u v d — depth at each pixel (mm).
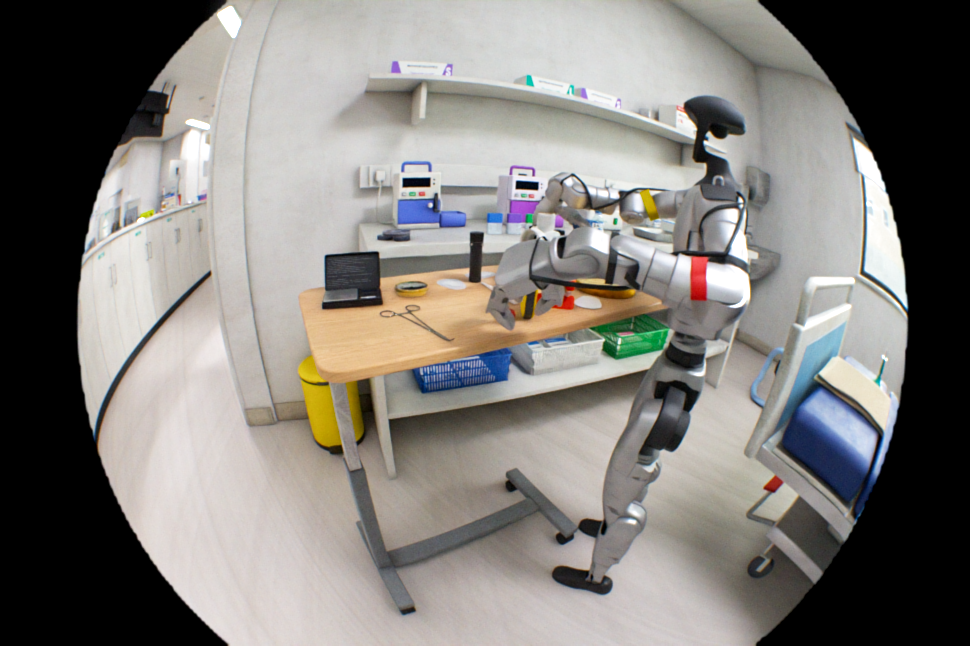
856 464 422
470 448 1565
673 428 632
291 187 1262
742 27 1289
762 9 720
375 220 1454
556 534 1103
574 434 1681
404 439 1585
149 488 858
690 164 1857
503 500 1291
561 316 679
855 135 1033
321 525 1068
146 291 2025
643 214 806
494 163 1550
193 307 2855
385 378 1449
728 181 546
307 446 1448
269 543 923
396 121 1326
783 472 682
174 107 2553
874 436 449
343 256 731
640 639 683
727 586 786
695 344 694
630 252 422
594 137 1672
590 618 797
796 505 790
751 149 2165
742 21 1187
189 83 2064
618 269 433
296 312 1455
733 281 378
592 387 2080
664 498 1266
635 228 1493
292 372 1536
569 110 1552
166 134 3684
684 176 1980
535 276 463
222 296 1258
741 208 450
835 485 484
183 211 2788
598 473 1431
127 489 725
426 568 977
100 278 1127
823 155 1588
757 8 781
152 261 2129
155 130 1849
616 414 1833
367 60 1165
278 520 1034
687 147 1843
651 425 650
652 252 416
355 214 1412
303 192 1291
